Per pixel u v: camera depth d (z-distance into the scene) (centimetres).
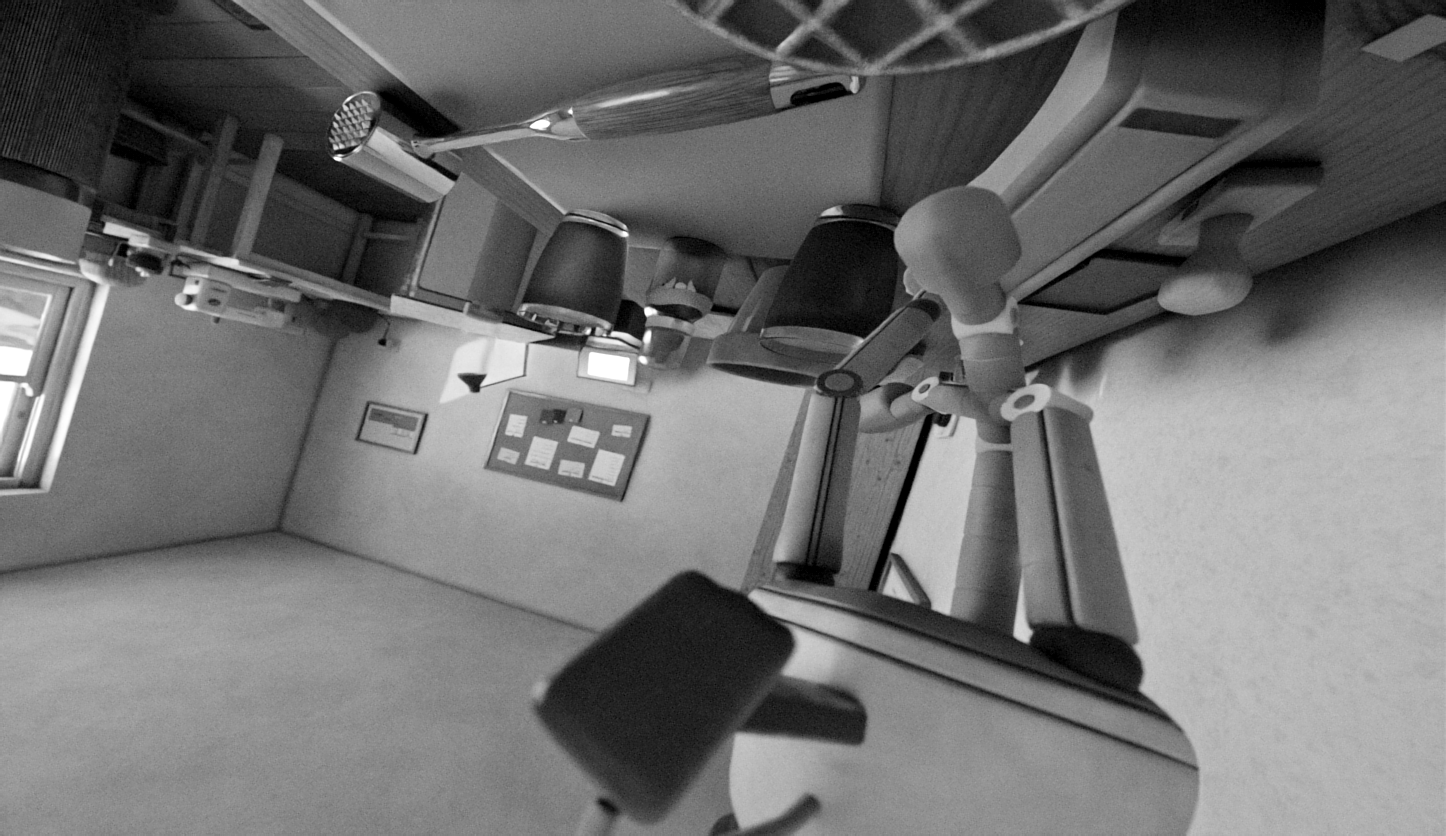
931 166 25.9
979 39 14.3
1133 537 38.0
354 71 27.1
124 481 232.3
